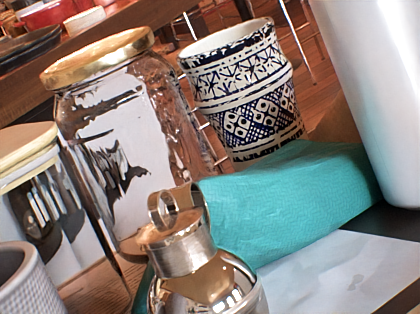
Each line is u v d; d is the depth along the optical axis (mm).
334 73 5319
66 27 2402
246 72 700
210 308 466
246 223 549
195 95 727
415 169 566
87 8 2636
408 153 564
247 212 547
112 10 2507
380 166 582
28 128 633
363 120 574
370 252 561
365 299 509
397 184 577
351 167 609
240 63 697
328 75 5332
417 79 551
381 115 561
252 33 696
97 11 2383
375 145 576
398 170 572
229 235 548
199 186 527
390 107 557
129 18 2424
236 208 541
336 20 550
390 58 547
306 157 621
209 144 3886
